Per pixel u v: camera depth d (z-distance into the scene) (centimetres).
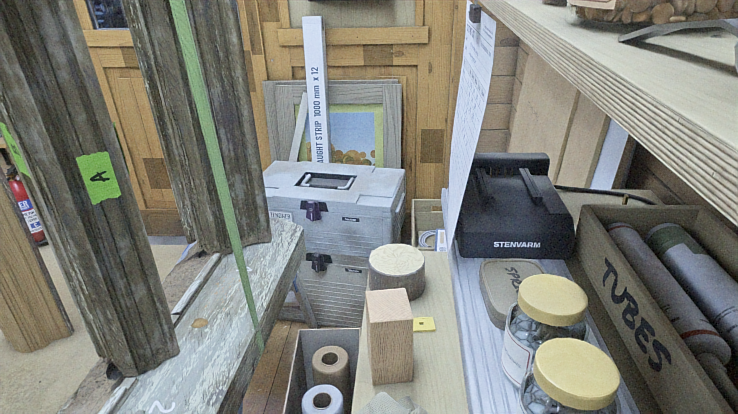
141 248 78.7
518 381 46.0
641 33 22.8
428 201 190.8
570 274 62.6
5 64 60.1
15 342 177.4
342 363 109.7
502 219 64.9
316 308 181.5
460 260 66.0
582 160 100.2
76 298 85.1
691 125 14.5
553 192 70.2
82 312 86.6
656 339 45.5
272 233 129.0
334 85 194.5
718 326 49.5
